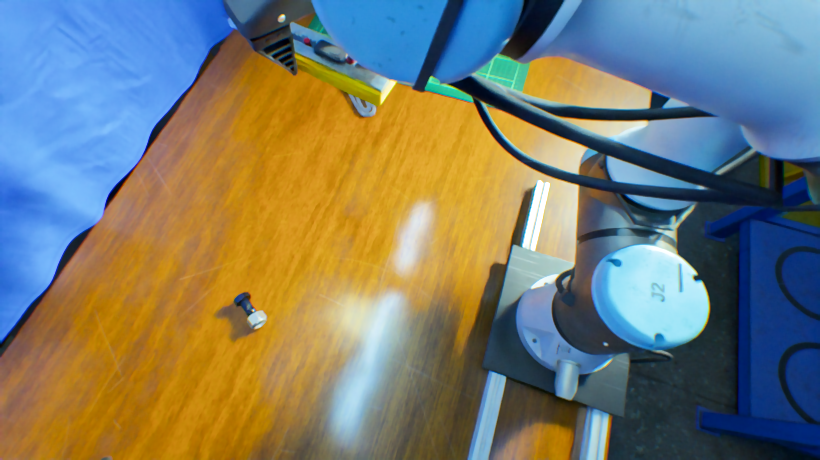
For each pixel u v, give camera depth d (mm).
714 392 1218
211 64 726
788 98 125
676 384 1229
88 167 575
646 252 327
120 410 496
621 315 307
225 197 615
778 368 1077
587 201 392
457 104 680
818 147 136
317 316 539
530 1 106
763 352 1094
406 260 569
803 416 1027
